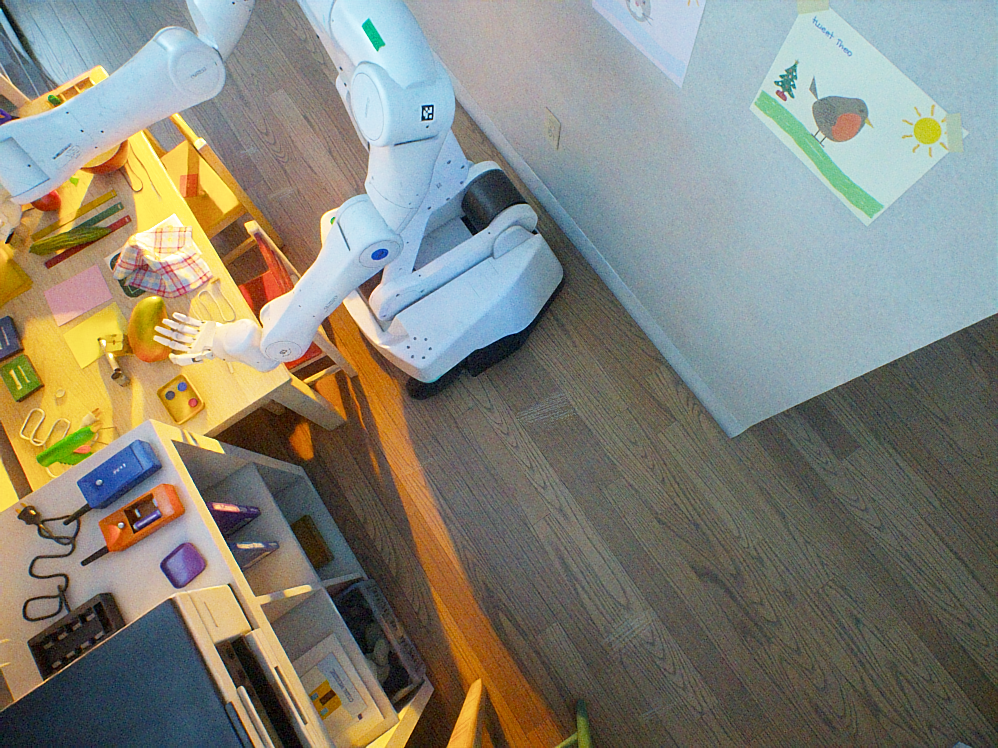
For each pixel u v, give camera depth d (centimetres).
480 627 166.7
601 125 140.6
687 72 105.2
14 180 84.0
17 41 194.9
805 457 178.2
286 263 159.9
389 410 183.9
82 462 102.3
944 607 166.4
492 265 155.3
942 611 166.1
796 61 84.7
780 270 114.8
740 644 164.5
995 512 173.1
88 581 97.0
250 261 198.4
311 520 170.3
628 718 160.0
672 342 177.3
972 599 166.8
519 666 163.8
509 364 187.6
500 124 194.6
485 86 187.1
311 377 175.2
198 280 137.4
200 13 87.6
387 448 180.7
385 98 67.0
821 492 175.4
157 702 75.9
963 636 164.3
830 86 82.3
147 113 89.7
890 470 176.8
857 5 72.8
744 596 167.9
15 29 221.5
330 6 68.6
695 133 112.9
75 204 143.6
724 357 154.8
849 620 165.8
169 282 134.5
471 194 152.9
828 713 159.6
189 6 90.3
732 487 176.1
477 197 152.1
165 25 225.9
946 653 163.2
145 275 137.2
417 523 174.6
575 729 159.4
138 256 135.6
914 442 179.0
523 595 168.8
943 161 74.9
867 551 170.7
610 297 193.3
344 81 98.7
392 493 177.0
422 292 152.6
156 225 141.7
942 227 80.2
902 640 164.3
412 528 174.2
